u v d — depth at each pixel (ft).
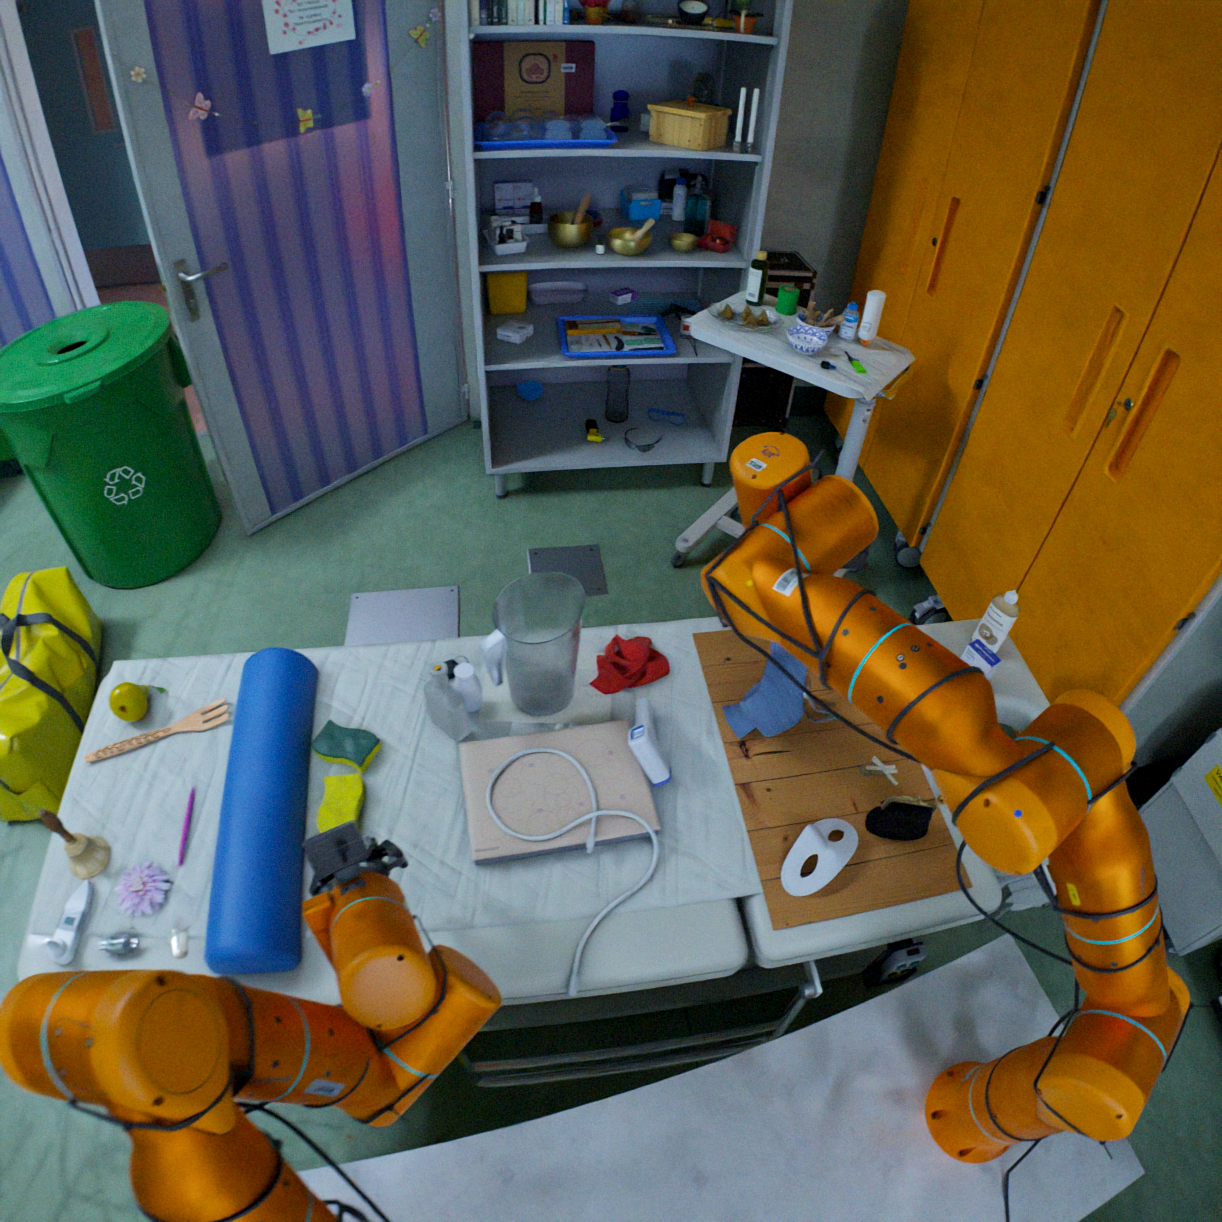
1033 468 5.895
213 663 4.506
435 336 9.418
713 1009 5.222
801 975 4.890
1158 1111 4.424
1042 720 2.099
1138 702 5.103
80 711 6.376
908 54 6.642
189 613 7.811
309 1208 1.441
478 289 7.327
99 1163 3.916
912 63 6.612
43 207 7.247
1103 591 5.158
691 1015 5.185
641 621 8.072
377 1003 2.140
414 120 7.396
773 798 4.044
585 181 8.510
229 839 3.426
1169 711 5.371
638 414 10.006
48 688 5.940
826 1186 2.804
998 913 4.557
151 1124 1.215
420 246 8.456
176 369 7.379
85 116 11.967
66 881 3.351
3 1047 1.280
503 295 8.847
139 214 13.641
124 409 6.671
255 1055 1.679
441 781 4.032
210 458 9.924
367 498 9.368
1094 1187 2.682
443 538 8.878
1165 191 3.977
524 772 3.988
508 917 3.499
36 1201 3.614
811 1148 2.935
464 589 8.291
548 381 10.496
